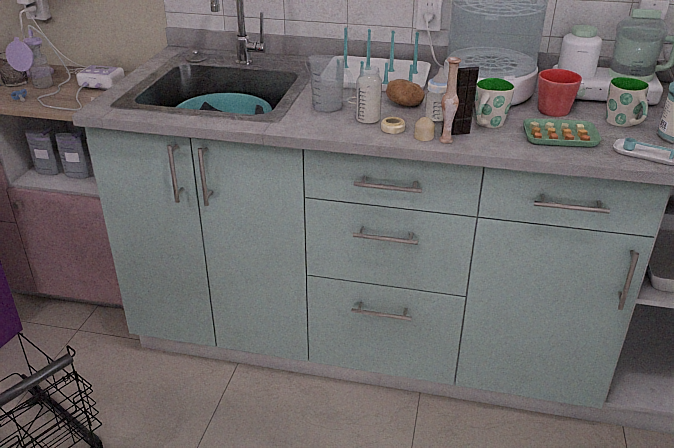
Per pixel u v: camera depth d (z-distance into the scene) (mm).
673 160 1507
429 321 1876
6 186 2191
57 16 2253
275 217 1803
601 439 1946
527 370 1893
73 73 2269
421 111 1749
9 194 2197
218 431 1967
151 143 1763
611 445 1929
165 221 1893
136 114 1729
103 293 2347
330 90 1874
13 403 2058
